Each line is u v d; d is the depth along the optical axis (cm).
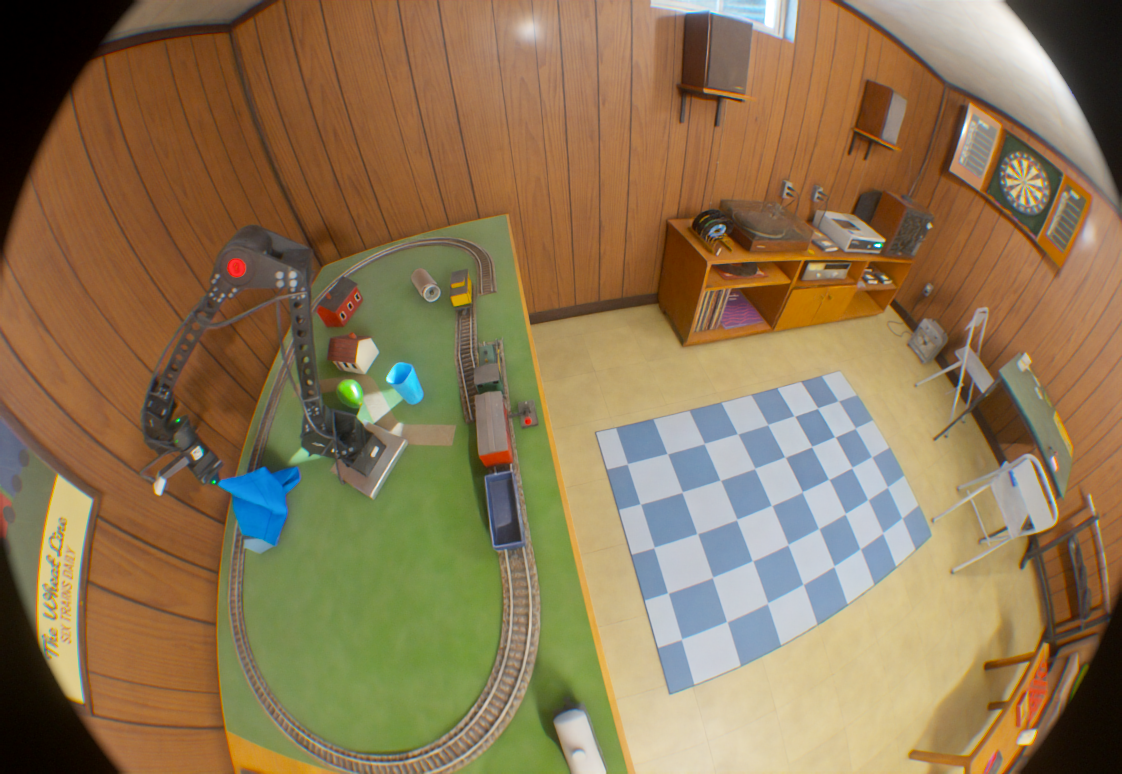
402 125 101.5
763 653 95.1
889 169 138.8
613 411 167.9
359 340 84.1
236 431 75.3
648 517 134.8
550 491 67.0
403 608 52.8
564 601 54.0
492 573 57.4
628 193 151.3
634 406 169.0
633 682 96.0
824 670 84.5
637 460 150.8
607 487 144.6
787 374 176.0
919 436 141.3
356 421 65.6
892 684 68.6
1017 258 75.4
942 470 125.1
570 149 128.4
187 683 24.0
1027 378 76.6
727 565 119.2
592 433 161.2
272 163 88.8
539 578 56.7
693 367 182.1
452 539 61.5
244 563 54.5
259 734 28.3
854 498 127.3
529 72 96.5
